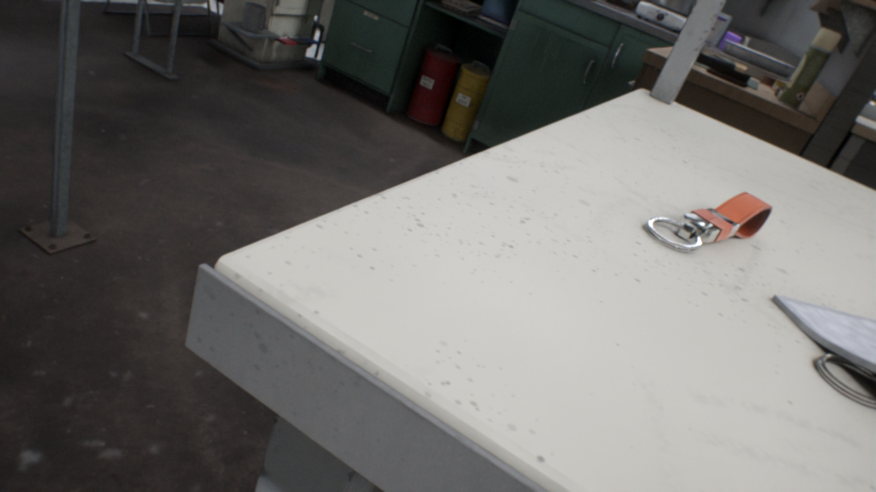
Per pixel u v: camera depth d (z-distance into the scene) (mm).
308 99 3169
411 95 3514
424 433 173
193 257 1714
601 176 415
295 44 3300
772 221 462
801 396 243
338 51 3393
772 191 553
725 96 1899
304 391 190
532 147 420
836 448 218
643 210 381
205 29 3656
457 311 215
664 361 231
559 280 261
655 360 230
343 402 184
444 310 213
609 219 347
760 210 388
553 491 162
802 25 2852
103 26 3121
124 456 1128
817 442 217
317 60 3882
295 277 201
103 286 1496
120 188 1891
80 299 1433
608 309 253
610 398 200
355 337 185
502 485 165
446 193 302
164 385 1300
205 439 1219
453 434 169
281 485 262
